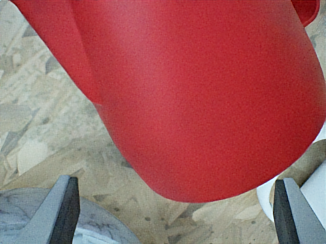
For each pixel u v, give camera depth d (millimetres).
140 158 234
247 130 217
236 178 227
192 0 193
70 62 216
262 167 226
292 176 352
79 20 204
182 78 204
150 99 211
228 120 213
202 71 203
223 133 215
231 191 231
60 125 309
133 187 338
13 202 268
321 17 299
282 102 219
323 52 310
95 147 320
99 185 334
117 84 213
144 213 350
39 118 305
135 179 335
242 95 211
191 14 195
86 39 208
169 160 226
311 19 267
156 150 225
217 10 197
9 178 322
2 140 309
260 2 208
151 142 223
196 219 359
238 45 204
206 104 209
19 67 288
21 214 259
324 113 240
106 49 205
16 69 289
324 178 314
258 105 214
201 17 196
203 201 238
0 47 281
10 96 296
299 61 224
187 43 198
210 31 199
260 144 221
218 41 201
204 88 206
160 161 228
